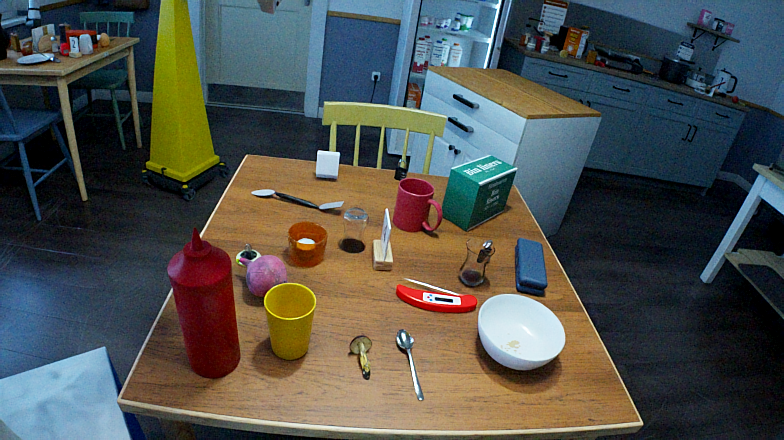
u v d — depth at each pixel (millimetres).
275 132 3174
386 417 562
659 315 1962
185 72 2009
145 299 1585
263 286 685
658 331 1857
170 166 2185
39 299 1453
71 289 1538
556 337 679
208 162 2322
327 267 819
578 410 604
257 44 3292
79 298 1509
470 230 1009
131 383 529
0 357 1192
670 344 1786
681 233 2777
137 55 3175
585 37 2864
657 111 3022
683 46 3280
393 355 660
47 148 2480
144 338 1425
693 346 1786
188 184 2203
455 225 1019
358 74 3381
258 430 533
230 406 535
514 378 649
